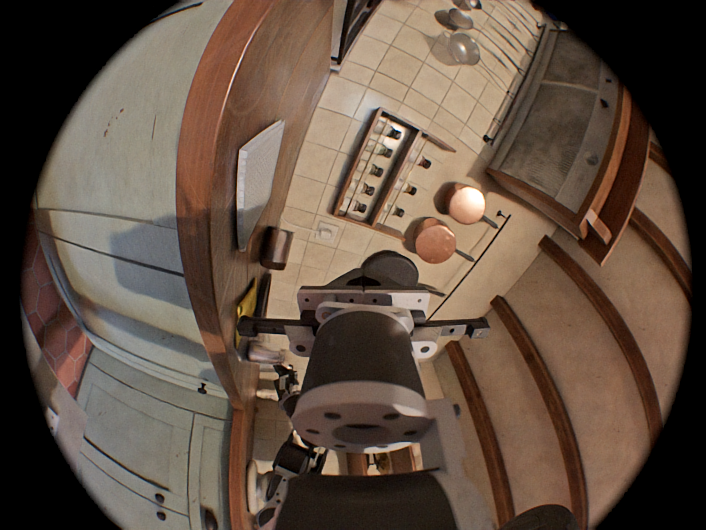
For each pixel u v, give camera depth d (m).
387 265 0.886
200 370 0.417
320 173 0.643
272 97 0.145
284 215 0.734
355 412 0.057
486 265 1.063
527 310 1.085
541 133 0.374
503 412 1.026
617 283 0.450
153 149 0.098
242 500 0.306
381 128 0.512
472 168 0.668
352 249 0.886
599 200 0.239
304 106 0.320
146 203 0.138
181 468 0.290
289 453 0.279
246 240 0.249
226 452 0.419
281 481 0.216
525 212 0.820
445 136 0.570
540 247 0.993
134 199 0.128
